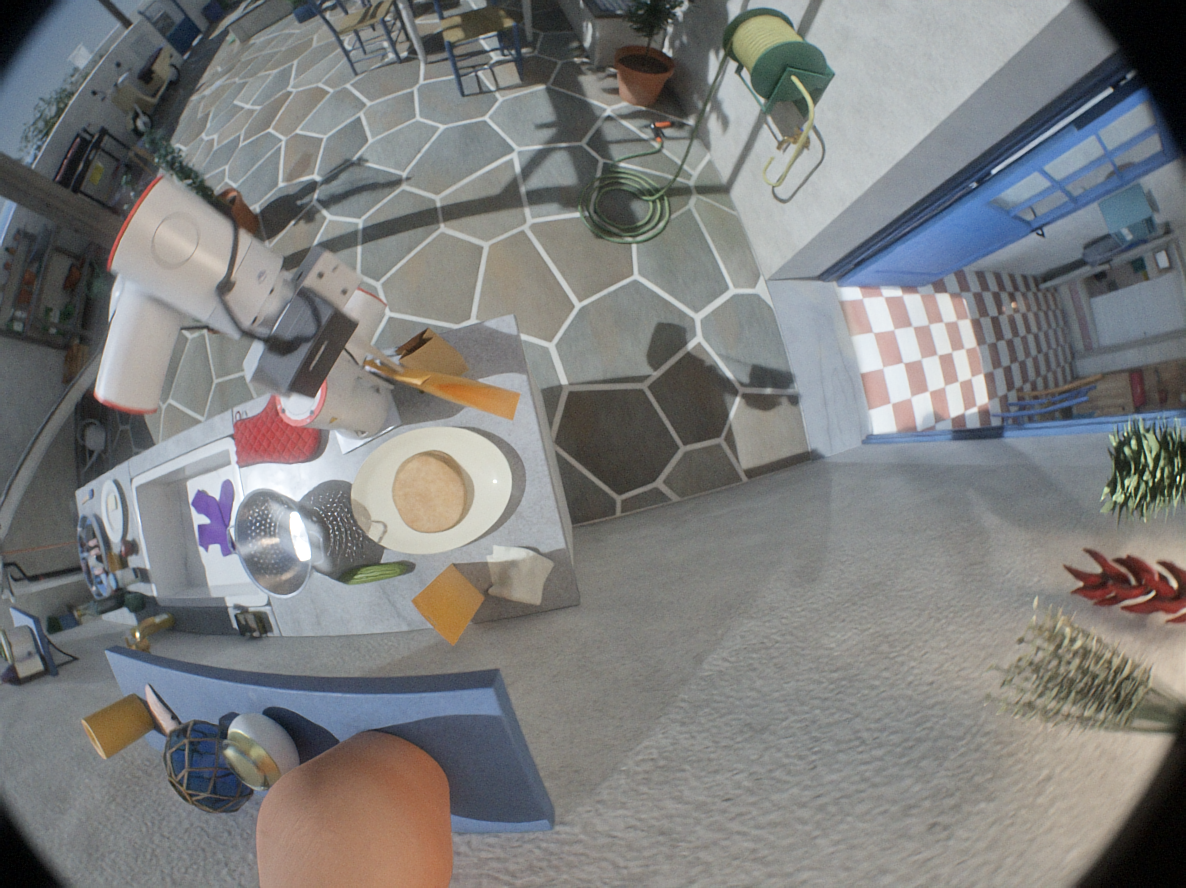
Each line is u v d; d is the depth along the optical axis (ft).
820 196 3.543
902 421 5.436
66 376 5.014
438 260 5.510
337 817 0.376
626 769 0.931
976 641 0.740
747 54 2.462
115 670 0.709
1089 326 5.641
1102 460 0.893
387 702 0.728
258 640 2.377
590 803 0.807
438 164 5.586
